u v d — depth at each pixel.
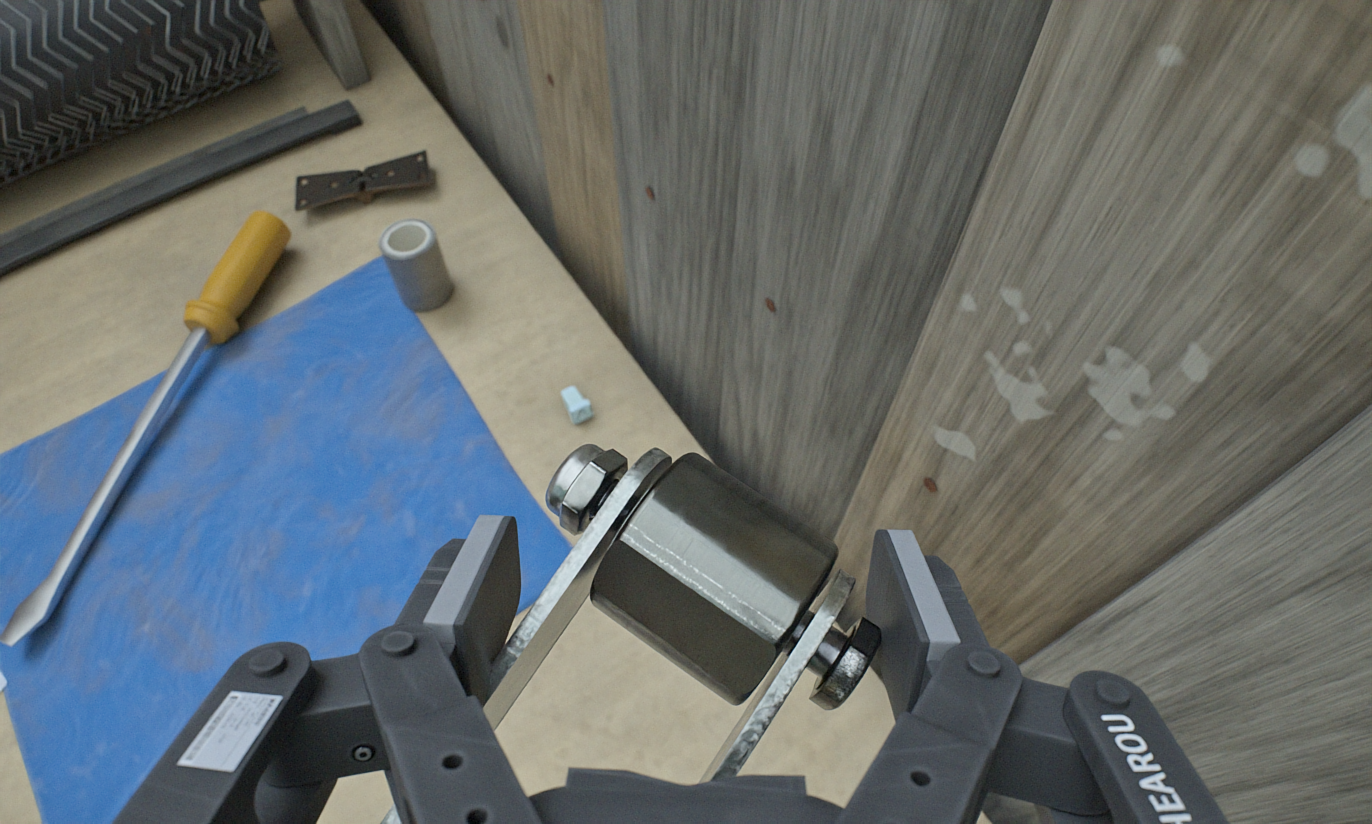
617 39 0.324
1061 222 0.177
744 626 0.133
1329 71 0.115
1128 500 0.206
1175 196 0.150
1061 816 0.110
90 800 0.338
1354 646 0.156
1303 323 0.141
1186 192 0.148
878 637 0.145
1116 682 0.109
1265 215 0.137
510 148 0.562
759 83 0.253
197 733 0.095
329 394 0.471
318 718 0.107
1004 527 0.261
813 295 0.297
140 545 0.412
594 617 0.400
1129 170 0.155
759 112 0.262
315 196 0.549
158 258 0.534
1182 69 0.135
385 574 0.409
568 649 0.391
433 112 0.626
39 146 0.541
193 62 0.558
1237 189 0.139
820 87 0.231
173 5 0.519
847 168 0.242
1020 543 0.258
